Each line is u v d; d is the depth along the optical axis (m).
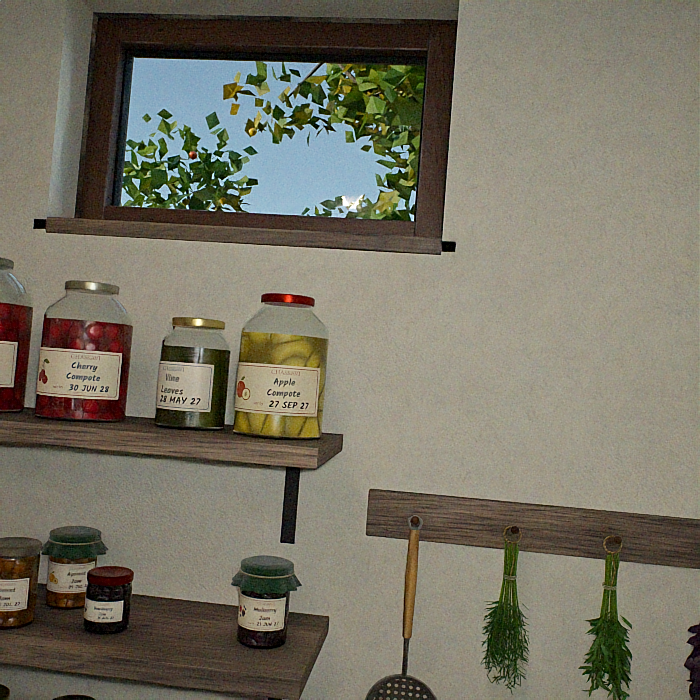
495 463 1.240
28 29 1.373
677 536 1.183
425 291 1.267
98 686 1.296
